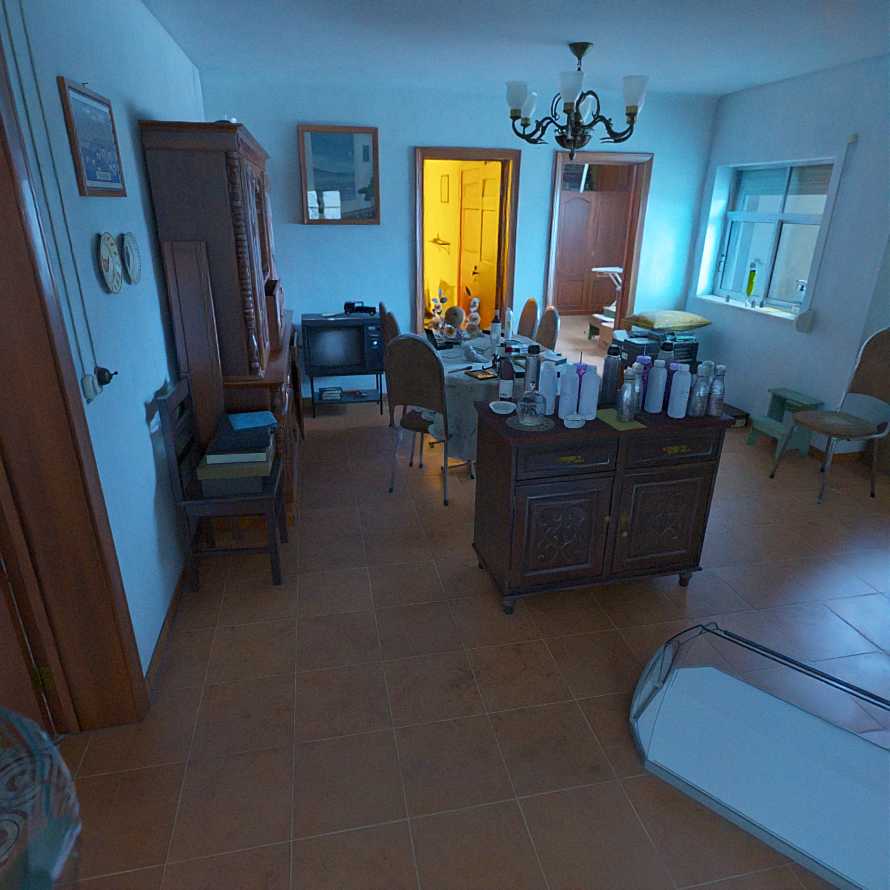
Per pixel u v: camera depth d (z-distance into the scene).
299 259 4.842
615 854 1.669
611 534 2.591
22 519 1.734
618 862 1.649
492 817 1.766
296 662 2.352
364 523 3.371
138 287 2.420
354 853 1.665
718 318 5.229
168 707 2.137
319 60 3.905
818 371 4.220
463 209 6.995
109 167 2.118
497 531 2.577
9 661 1.845
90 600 1.869
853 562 3.050
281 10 2.886
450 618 2.609
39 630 1.858
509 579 2.537
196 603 2.689
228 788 1.845
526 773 1.903
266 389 3.051
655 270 5.490
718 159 5.091
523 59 3.822
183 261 2.750
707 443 2.539
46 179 1.630
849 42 3.348
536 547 2.514
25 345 1.569
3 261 1.490
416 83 4.528
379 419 4.983
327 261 4.890
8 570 1.786
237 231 2.771
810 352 4.277
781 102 4.383
